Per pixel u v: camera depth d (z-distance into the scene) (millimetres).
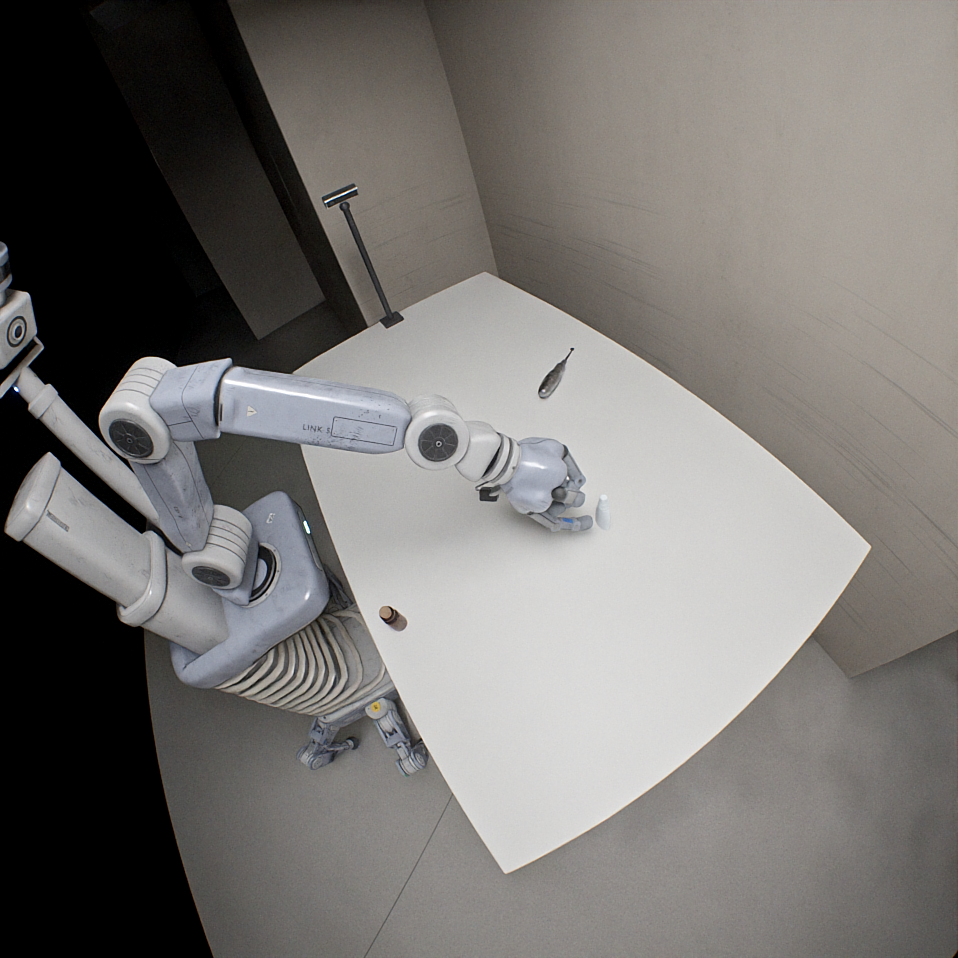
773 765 788
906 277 356
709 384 981
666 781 871
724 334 835
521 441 506
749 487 577
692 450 647
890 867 429
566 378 821
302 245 2556
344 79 865
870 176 315
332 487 785
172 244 4675
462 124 1145
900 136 234
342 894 791
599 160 809
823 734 779
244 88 1054
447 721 481
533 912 700
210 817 978
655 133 619
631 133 669
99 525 435
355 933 696
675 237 785
